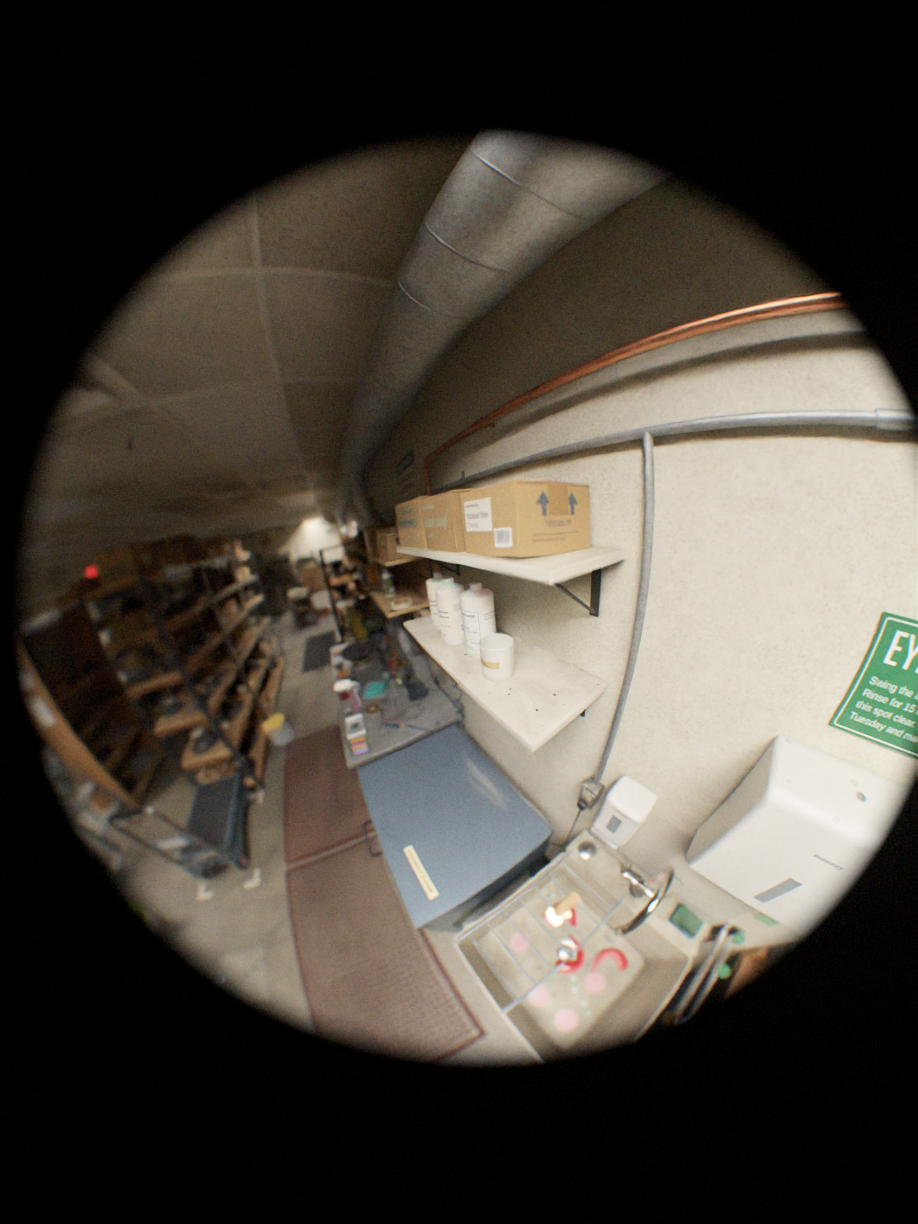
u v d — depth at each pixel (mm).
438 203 111
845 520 120
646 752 439
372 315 511
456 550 512
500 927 507
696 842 273
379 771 925
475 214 116
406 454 1133
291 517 5232
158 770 1198
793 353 98
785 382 124
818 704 164
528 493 331
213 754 1197
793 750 178
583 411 378
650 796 411
